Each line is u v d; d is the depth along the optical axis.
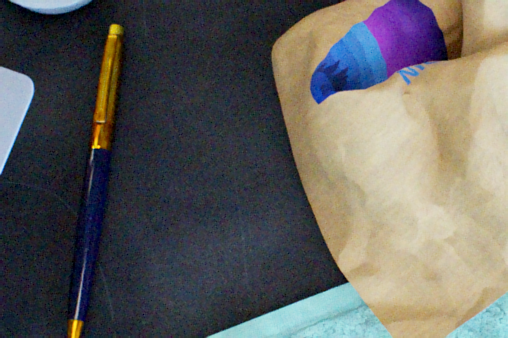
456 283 0.577
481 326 0.579
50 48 0.624
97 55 0.623
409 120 0.558
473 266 0.575
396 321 0.577
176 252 0.593
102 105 0.603
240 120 0.613
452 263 0.577
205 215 0.598
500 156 0.550
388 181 0.563
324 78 0.555
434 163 0.563
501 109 0.566
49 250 0.592
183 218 0.598
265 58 0.623
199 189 0.602
